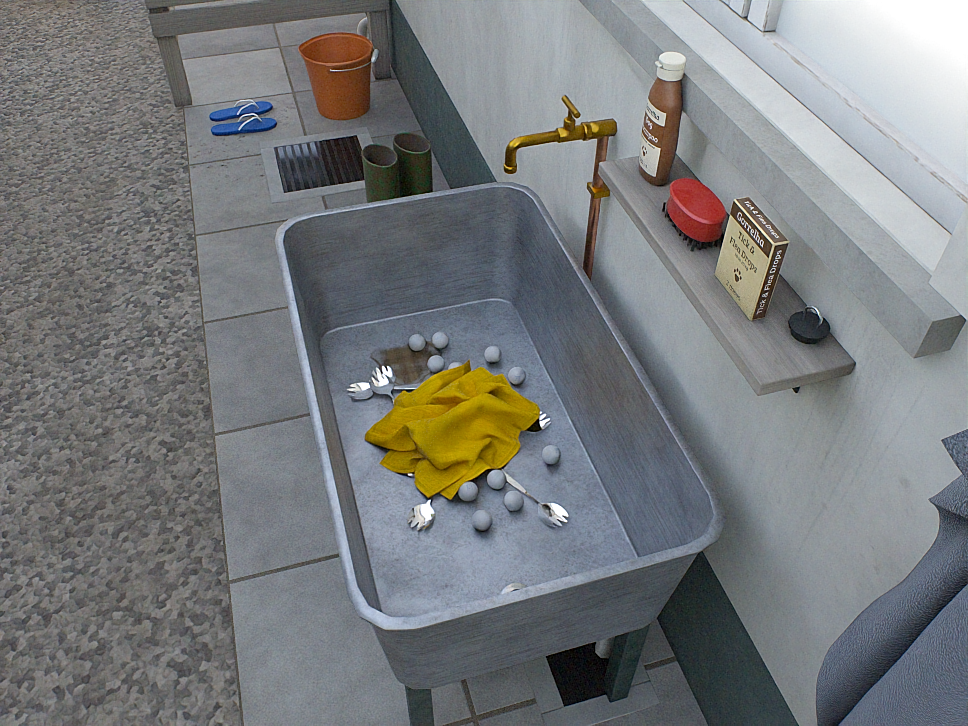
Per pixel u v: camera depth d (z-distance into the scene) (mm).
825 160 1004
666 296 1477
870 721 880
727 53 1206
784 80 1125
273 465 2118
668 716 1677
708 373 1381
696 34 1250
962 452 619
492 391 1757
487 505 1597
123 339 2441
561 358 1757
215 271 2662
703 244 1152
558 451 1648
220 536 1970
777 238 976
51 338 2442
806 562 1203
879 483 1008
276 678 1728
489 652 1291
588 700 1695
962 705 750
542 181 2008
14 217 2866
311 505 2033
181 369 2356
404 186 2604
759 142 1040
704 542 1197
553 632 1305
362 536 1541
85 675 1729
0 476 2089
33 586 1873
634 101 1442
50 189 2986
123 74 3609
